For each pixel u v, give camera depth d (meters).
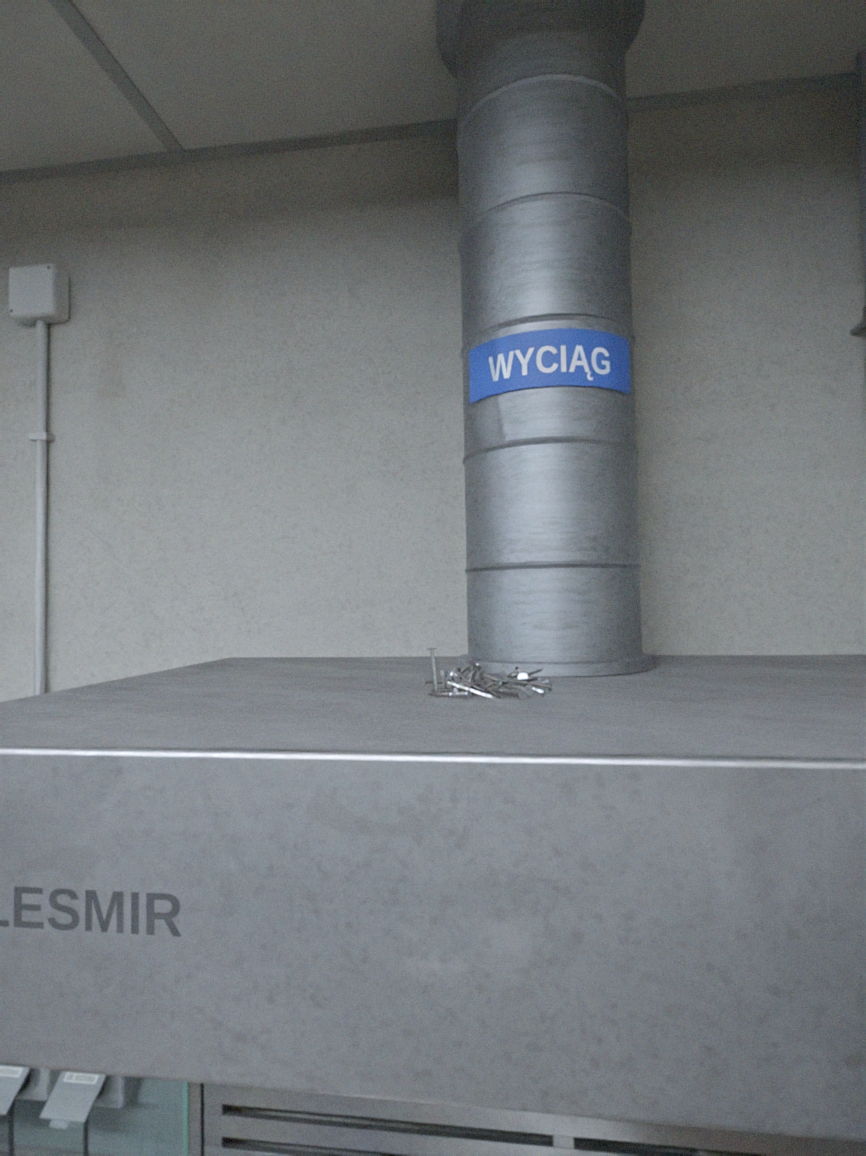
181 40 0.859
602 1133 0.800
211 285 1.077
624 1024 0.337
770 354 0.954
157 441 1.080
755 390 0.955
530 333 0.716
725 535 0.953
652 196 0.985
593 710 0.482
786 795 0.330
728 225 0.968
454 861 0.351
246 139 1.044
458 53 0.814
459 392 1.014
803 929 0.327
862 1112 0.320
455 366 1.017
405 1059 0.351
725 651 0.948
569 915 0.342
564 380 0.708
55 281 1.076
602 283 0.727
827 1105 0.322
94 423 1.097
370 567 1.024
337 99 0.964
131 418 1.088
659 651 0.960
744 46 0.882
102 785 0.381
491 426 0.742
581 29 0.731
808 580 0.936
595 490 0.712
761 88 0.951
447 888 0.351
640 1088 0.335
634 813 0.340
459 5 0.793
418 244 1.032
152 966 0.373
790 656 0.882
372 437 1.031
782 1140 0.773
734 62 0.909
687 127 0.981
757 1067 0.327
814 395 0.943
